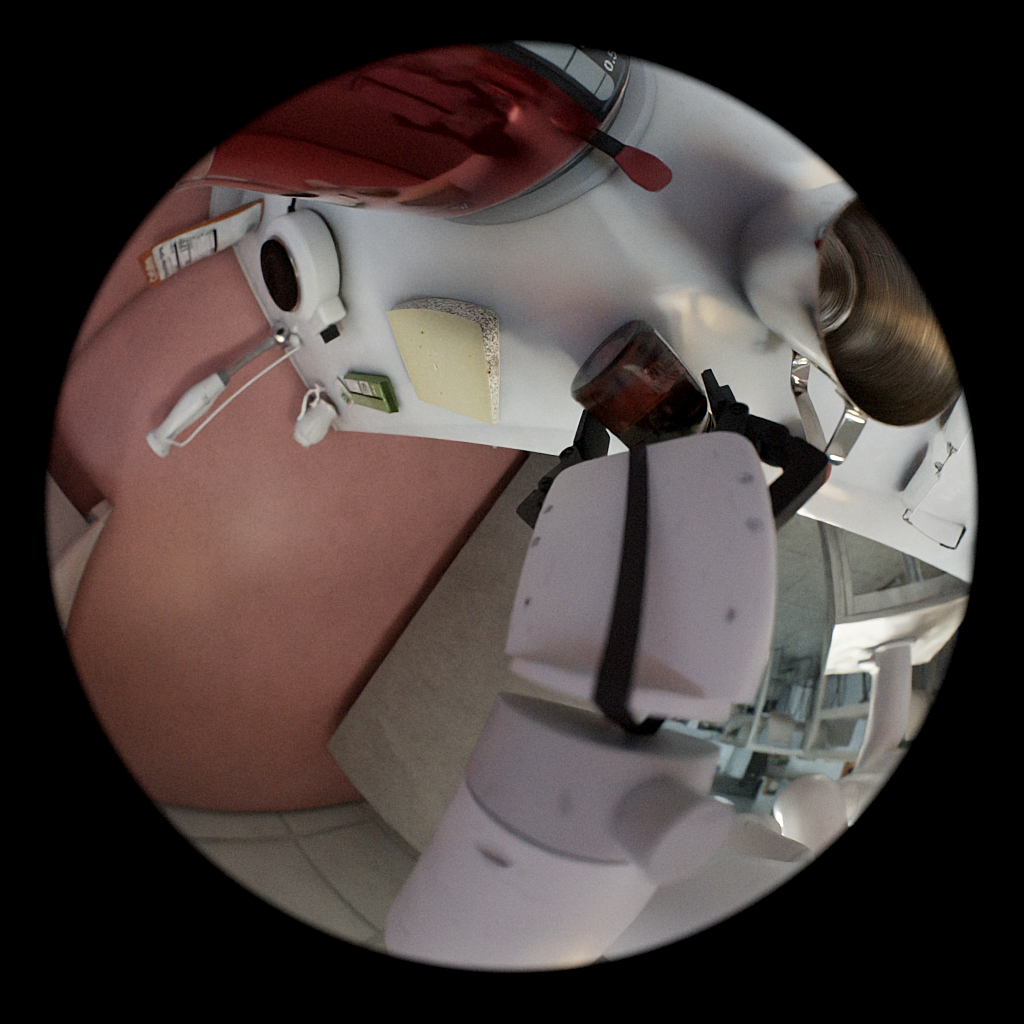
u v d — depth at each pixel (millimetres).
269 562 510
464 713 651
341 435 629
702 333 123
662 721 64
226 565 403
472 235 137
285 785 449
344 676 759
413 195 61
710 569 56
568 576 86
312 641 642
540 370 218
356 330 281
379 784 494
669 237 86
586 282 138
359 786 484
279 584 540
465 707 664
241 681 413
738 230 58
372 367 331
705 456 79
